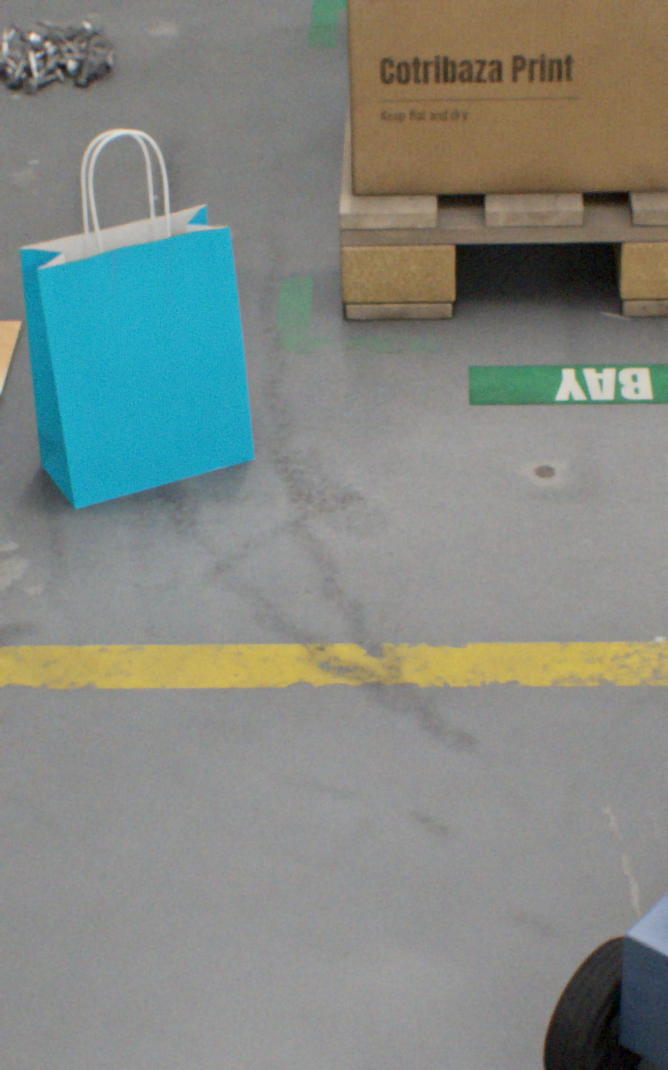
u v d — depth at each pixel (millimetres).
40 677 2236
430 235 2752
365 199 2767
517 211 2731
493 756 2118
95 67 3457
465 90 2694
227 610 2322
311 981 1886
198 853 2020
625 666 2223
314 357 2746
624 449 2553
